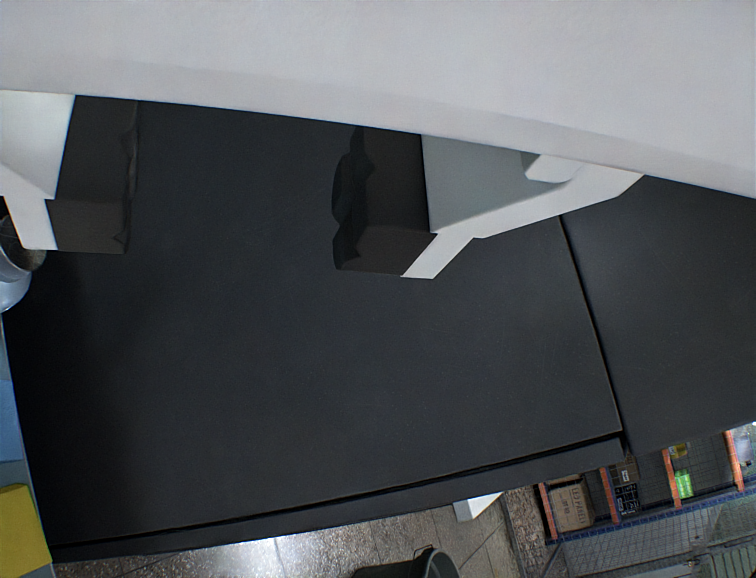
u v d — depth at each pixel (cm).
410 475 48.5
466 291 47.6
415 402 48.6
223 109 57.2
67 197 7.3
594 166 6.9
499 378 46.3
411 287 49.2
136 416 59.4
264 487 53.5
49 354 64.9
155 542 58.2
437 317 48.3
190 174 58.2
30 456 65.8
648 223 42.7
